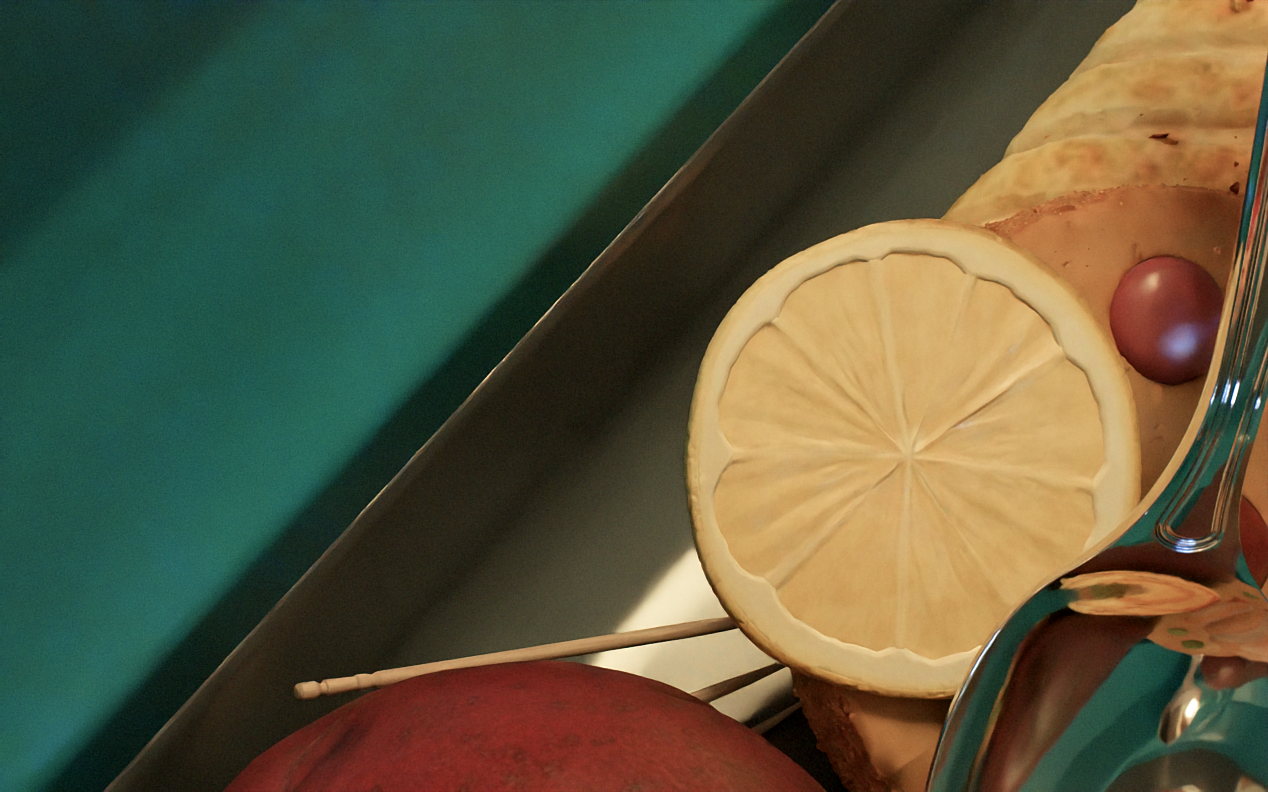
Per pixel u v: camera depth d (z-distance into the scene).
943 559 0.356
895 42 0.451
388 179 0.379
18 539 0.354
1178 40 0.403
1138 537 0.349
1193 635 0.359
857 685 0.356
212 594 0.375
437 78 0.380
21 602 0.357
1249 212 0.337
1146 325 0.368
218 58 0.353
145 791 0.384
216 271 0.363
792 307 0.355
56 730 0.364
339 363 0.381
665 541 0.442
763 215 0.443
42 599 0.359
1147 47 0.405
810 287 0.355
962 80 0.470
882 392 0.356
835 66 0.440
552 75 0.394
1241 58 0.399
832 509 0.355
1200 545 0.351
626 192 0.409
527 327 0.407
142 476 0.364
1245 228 0.338
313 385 0.379
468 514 0.416
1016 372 0.358
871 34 0.444
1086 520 0.359
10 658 0.358
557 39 0.392
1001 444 0.358
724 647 0.436
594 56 0.398
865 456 0.355
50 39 0.325
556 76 0.394
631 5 0.400
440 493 0.408
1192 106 0.398
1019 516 0.358
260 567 0.380
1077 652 0.357
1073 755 0.362
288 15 0.359
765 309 0.354
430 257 0.387
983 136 0.472
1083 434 0.359
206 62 0.352
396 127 0.377
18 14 0.318
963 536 0.357
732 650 0.436
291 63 0.362
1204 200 0.374
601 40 0.398
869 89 0.451
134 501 0.365
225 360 0.369
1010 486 0.358
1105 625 0.357
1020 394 0.358
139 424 0.362
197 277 0.362
